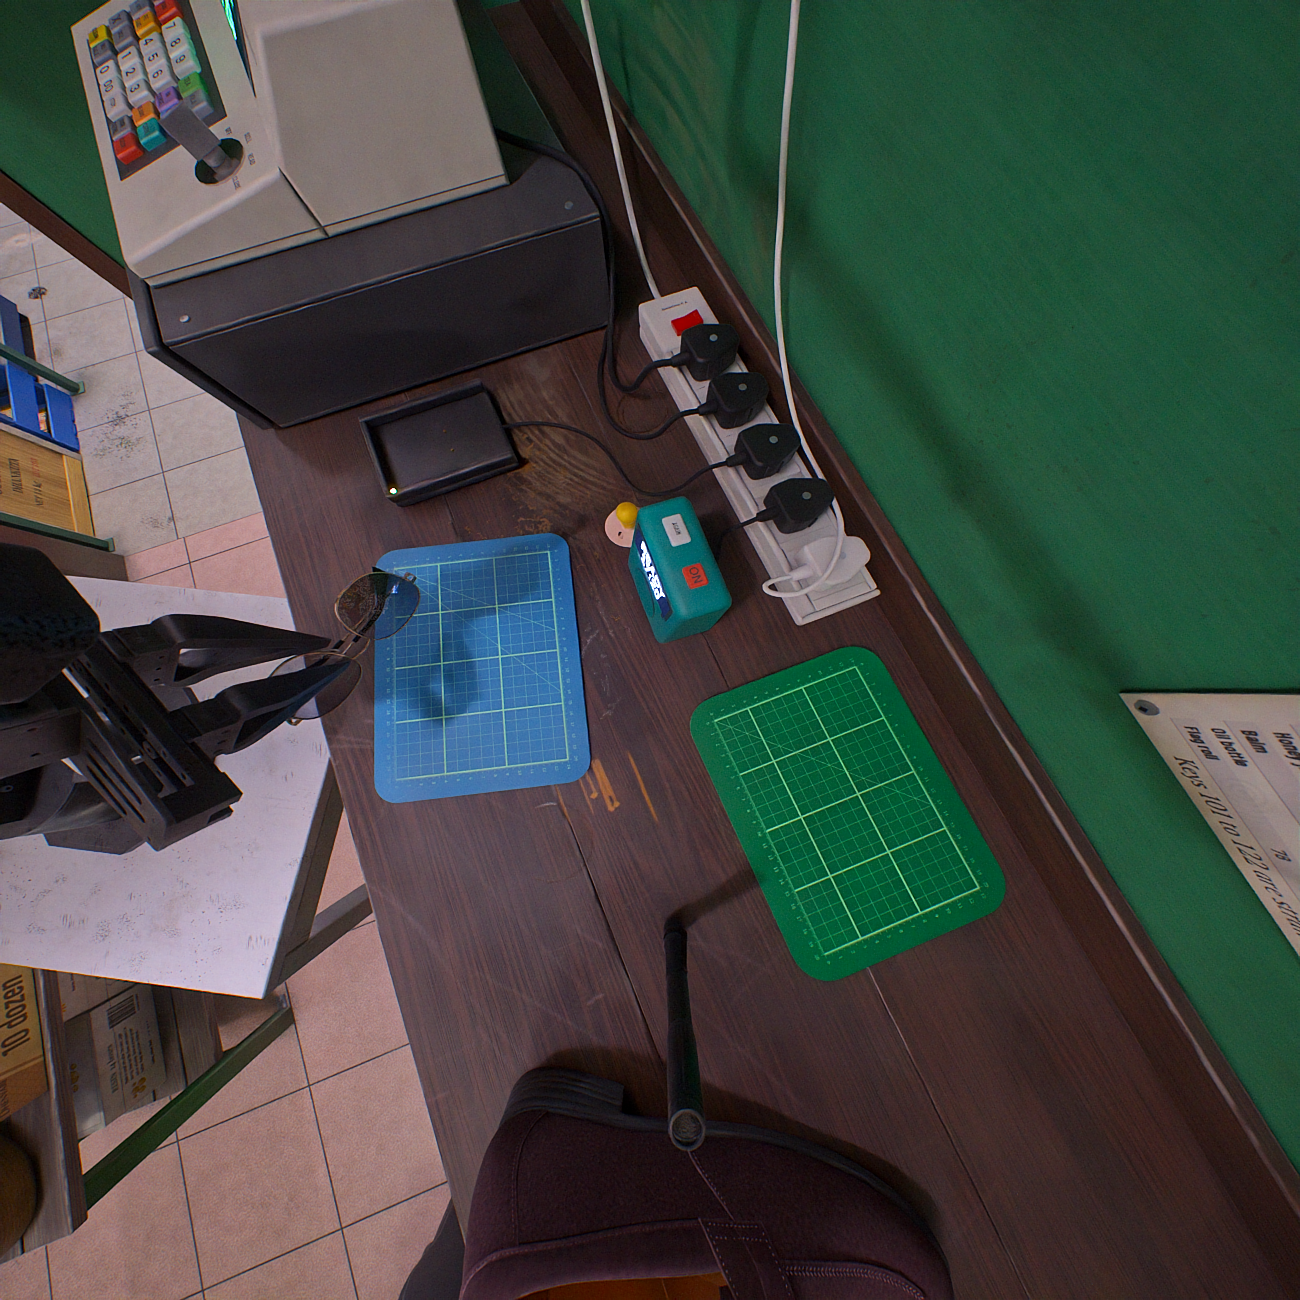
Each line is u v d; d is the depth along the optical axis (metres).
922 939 0.284
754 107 0.259
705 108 0.300
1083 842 0.254
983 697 0.273
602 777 0.312
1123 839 0.235
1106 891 0.248
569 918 0.292
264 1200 0.941
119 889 0.425
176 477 1.332
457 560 0.347
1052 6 0.133
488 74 0.333
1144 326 0.144
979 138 0.164
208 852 0.431
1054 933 0.287
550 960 0.287
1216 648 0.162
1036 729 0.259
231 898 0.422
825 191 0.238
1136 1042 0.273
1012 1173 0.260
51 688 0.153
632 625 0.337
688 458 0.368
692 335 0.323
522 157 0.314
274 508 0.362
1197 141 0.119
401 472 0.355
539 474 0.366
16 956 0.413
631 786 0.311
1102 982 0.279
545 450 0.371
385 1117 0.971
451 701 0.322
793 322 0.309
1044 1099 0.267
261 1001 1.024
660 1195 0.219
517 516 0.358
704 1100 0.270
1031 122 0.148
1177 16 0.114
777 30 0.224
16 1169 0.622
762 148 0.267
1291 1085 0.206
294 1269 0.915
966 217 0.179
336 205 0.283
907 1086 0.270
